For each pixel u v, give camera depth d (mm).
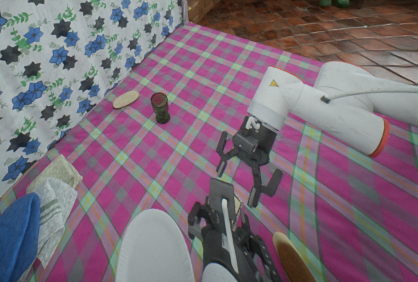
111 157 1044
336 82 568
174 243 802
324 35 2561
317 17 2822
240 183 886
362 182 889
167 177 939
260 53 1389
